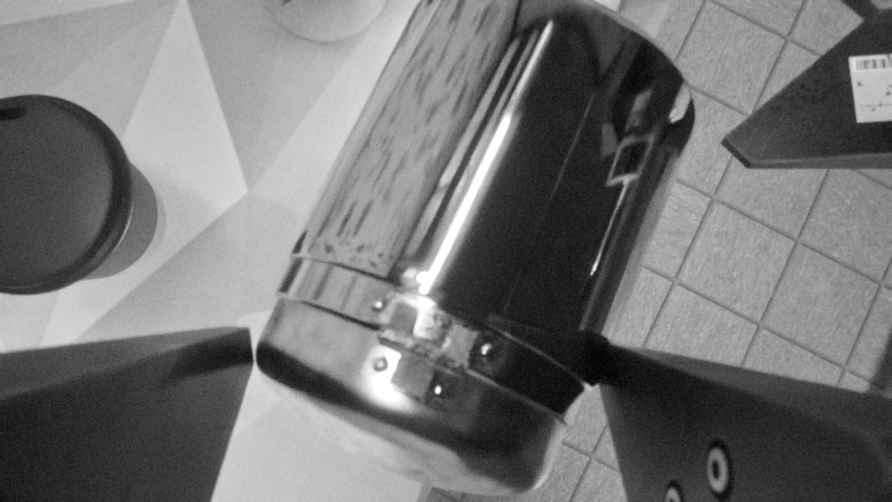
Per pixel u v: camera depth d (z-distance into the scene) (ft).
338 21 1.239
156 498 0.323
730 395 0.296
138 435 0.298
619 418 0.454
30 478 0.214
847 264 1.328
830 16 1.382
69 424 0.237
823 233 1.333
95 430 0.257
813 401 0.263
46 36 1.321
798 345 1.308
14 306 1.265
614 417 0.465
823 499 0.225
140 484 0.303
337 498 1.247
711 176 1.338
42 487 0.221
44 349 0.308
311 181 1.307
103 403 0.263
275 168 1.308
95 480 0.259
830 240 1.332
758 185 1.339
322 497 1.246
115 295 1.273
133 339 0.368
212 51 1.328
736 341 1.305
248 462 1.249
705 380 0.322
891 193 1.346
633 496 0.417
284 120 1.318
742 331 1.307
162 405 0.325
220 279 1.282
